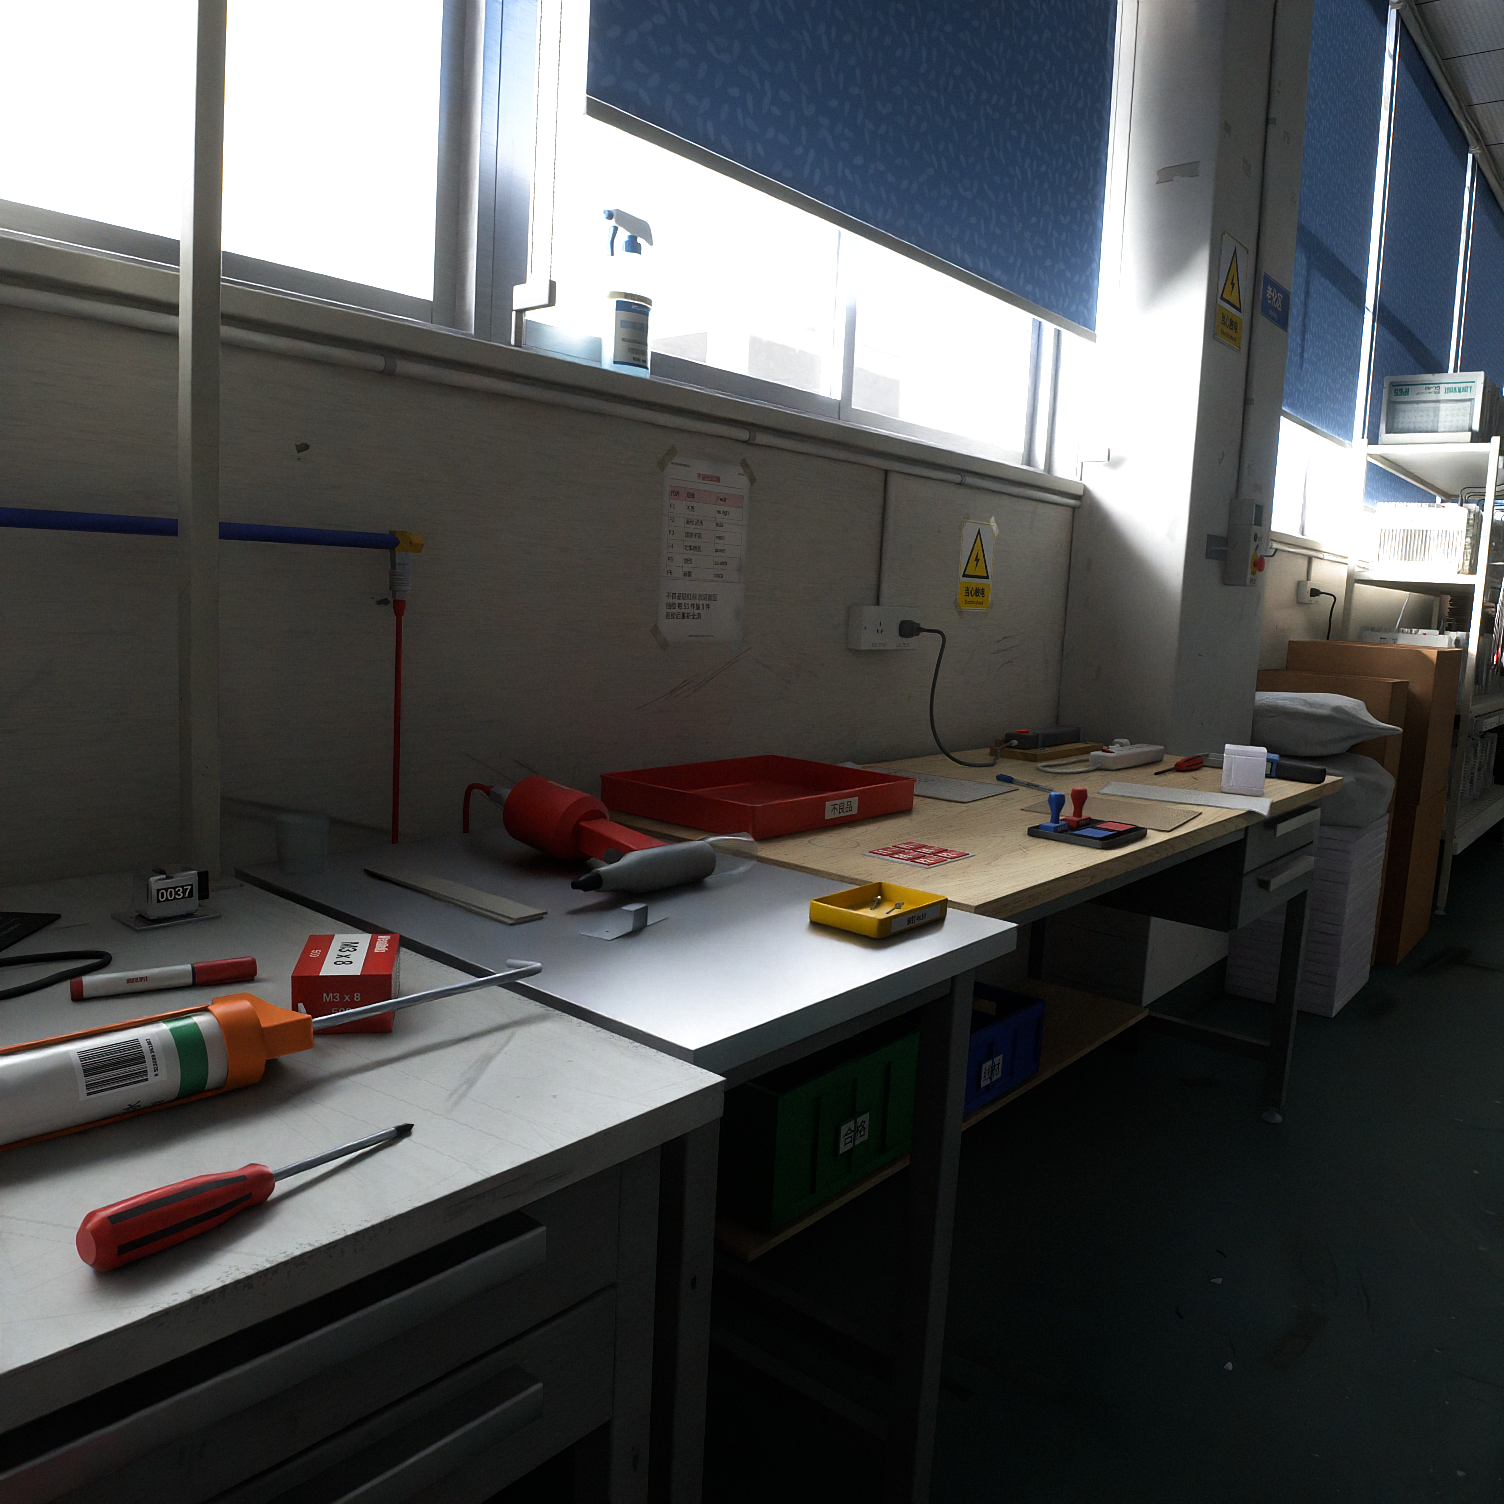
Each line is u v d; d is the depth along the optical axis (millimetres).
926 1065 1243
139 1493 547
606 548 1805
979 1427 1585
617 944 1102
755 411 1990
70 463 1214
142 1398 527
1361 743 3652
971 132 2337
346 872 1309
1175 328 2793
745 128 1844
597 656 1818
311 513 1431
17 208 1242
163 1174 637
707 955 1083
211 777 1207
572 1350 767
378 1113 729
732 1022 918
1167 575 2849
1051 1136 2492
